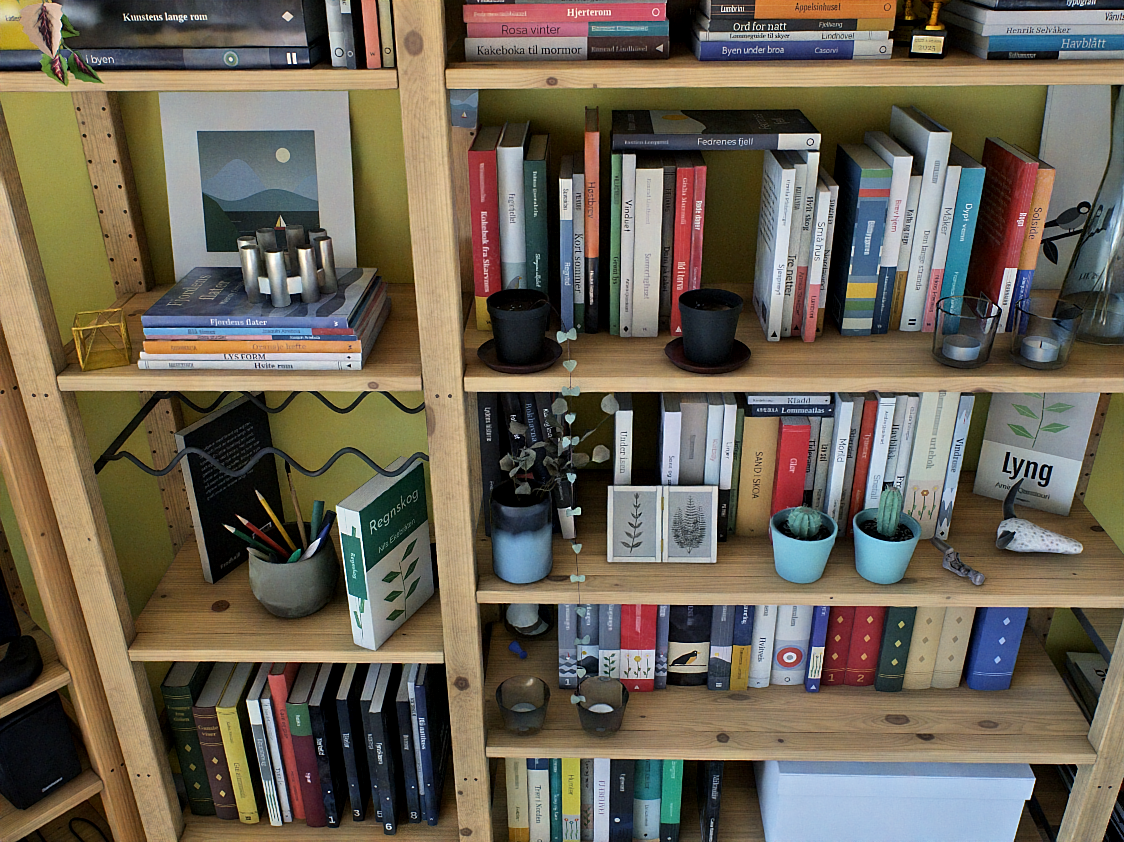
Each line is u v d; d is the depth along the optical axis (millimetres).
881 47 993
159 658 1316
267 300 1160
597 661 1456
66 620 1299
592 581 1269
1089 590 1242
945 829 1450
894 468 1306
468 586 1250
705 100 1285
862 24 985
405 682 1425
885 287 1186
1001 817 1435
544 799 1497
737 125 1161
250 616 1369
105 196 1310
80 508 1212
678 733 1391
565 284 1182
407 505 1301
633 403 1483
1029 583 1256
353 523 1219
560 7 990
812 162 1117
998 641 1417
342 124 1298
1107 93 1261
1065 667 1628
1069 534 1349
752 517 1340
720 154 1315
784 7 981
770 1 979
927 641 1421
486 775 1398
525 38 1003
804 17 985
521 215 1180
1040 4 961
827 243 1157
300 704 1387
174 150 1311
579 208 1155
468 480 1183
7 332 1110
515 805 1498
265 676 1430
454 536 1217
